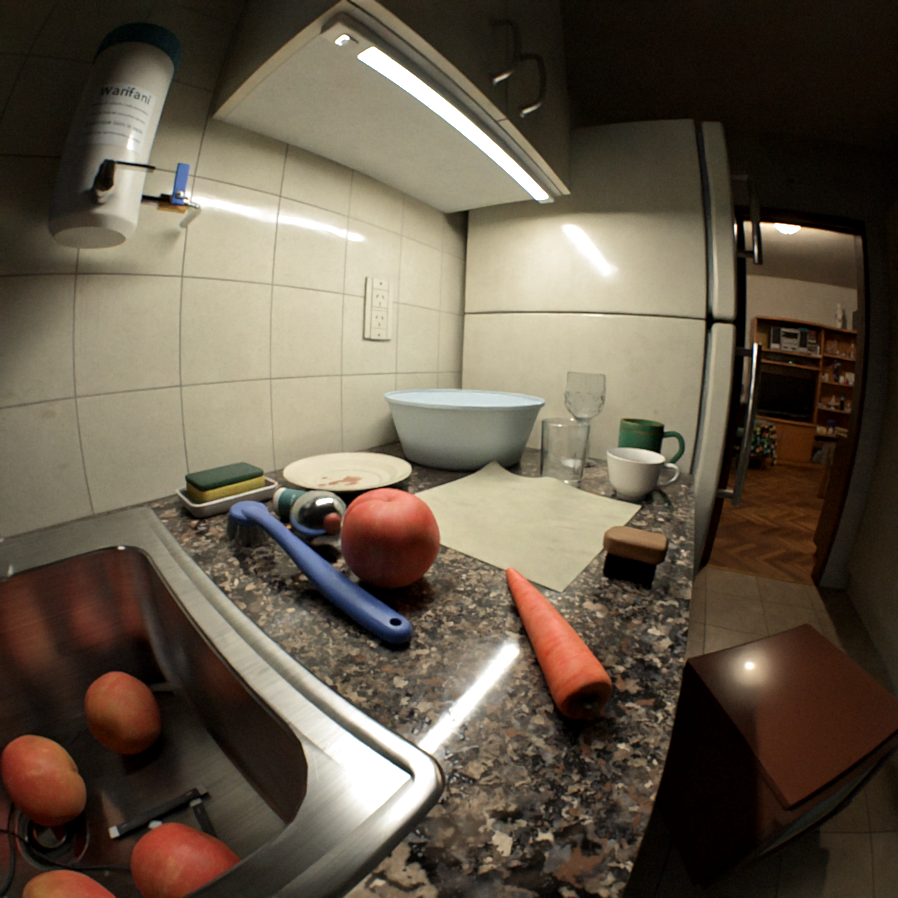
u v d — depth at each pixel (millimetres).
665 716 164
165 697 294
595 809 115
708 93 1198
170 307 403
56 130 191
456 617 267
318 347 631
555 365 832
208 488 394
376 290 714
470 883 83
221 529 369
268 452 576
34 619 199
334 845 93
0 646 158
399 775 134
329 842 94
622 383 757
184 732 259
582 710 167
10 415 240
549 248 791
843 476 1478
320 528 322
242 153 424
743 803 398
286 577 299
